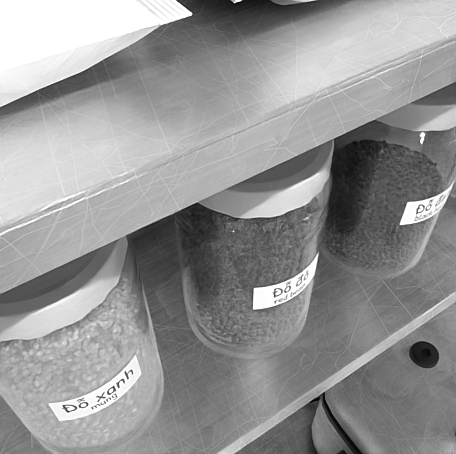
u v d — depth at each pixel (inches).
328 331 18.87
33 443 16.36
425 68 8.86
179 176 7.15
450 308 36.10
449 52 8.96
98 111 7.43
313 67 8.12
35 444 16.34
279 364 18.04
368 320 19.15
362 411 31.45
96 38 6.82
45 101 7.60
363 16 9.18
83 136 7.06
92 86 7.84
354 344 18.51
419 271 20.59
